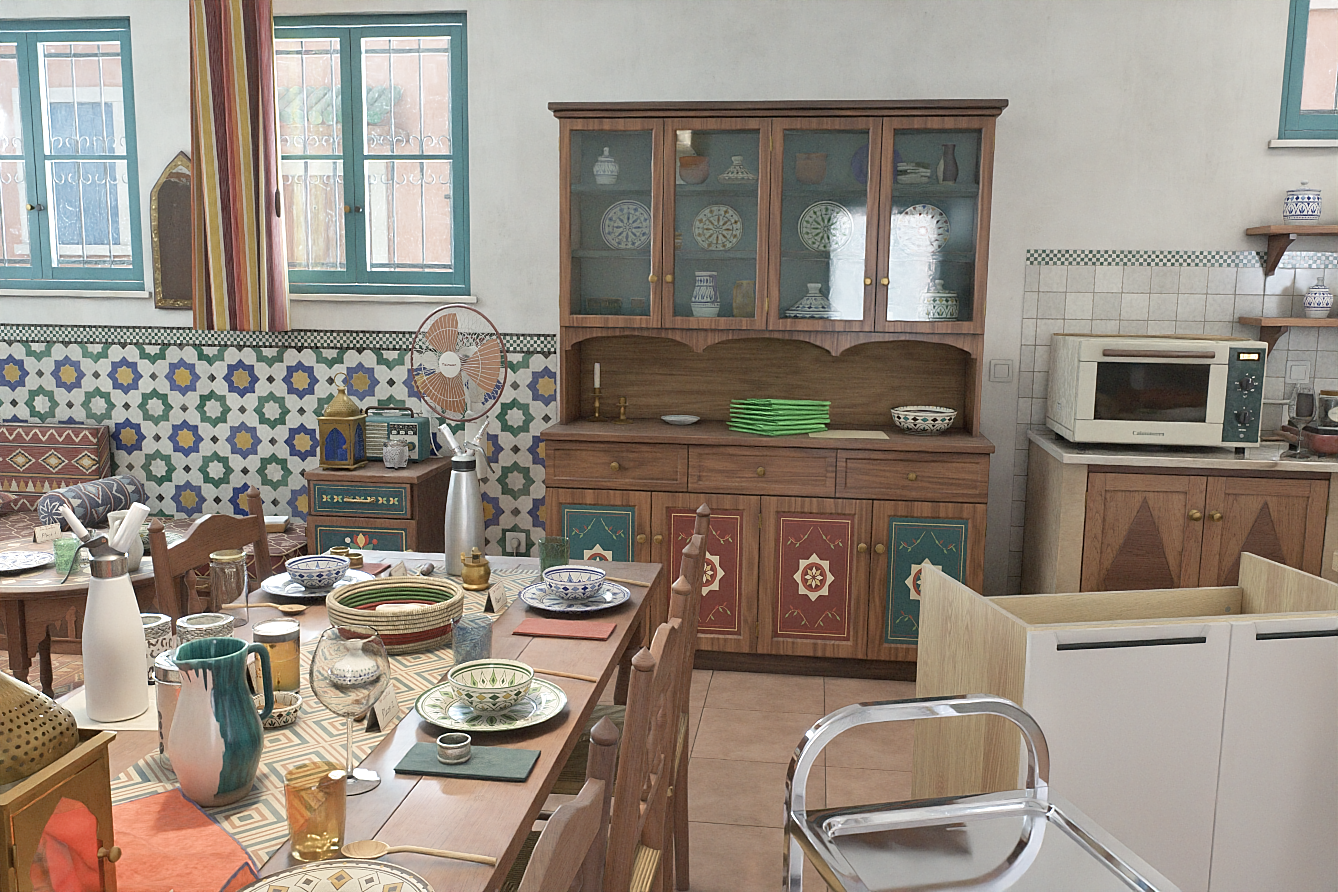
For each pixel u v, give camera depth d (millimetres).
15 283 4803
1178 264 4138
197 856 1314
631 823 1554
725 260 4344
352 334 4586
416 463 4409
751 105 3922
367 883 1248
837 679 4074
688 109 3965
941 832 1545
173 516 4805
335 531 4207
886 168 3927
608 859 1568
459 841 1378
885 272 3977
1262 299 4118
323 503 4199
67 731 1091
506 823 1425
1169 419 3698
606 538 4104
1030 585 4189
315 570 2385
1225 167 4073
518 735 1699
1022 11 4087
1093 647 2013
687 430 4122
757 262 4032
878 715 1582
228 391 4691
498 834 1396
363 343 4586
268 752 1623
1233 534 3677
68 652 4228
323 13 4439
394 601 2248
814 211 3991
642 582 2531
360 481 4163
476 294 4499
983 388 4295
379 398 4610
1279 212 4071
